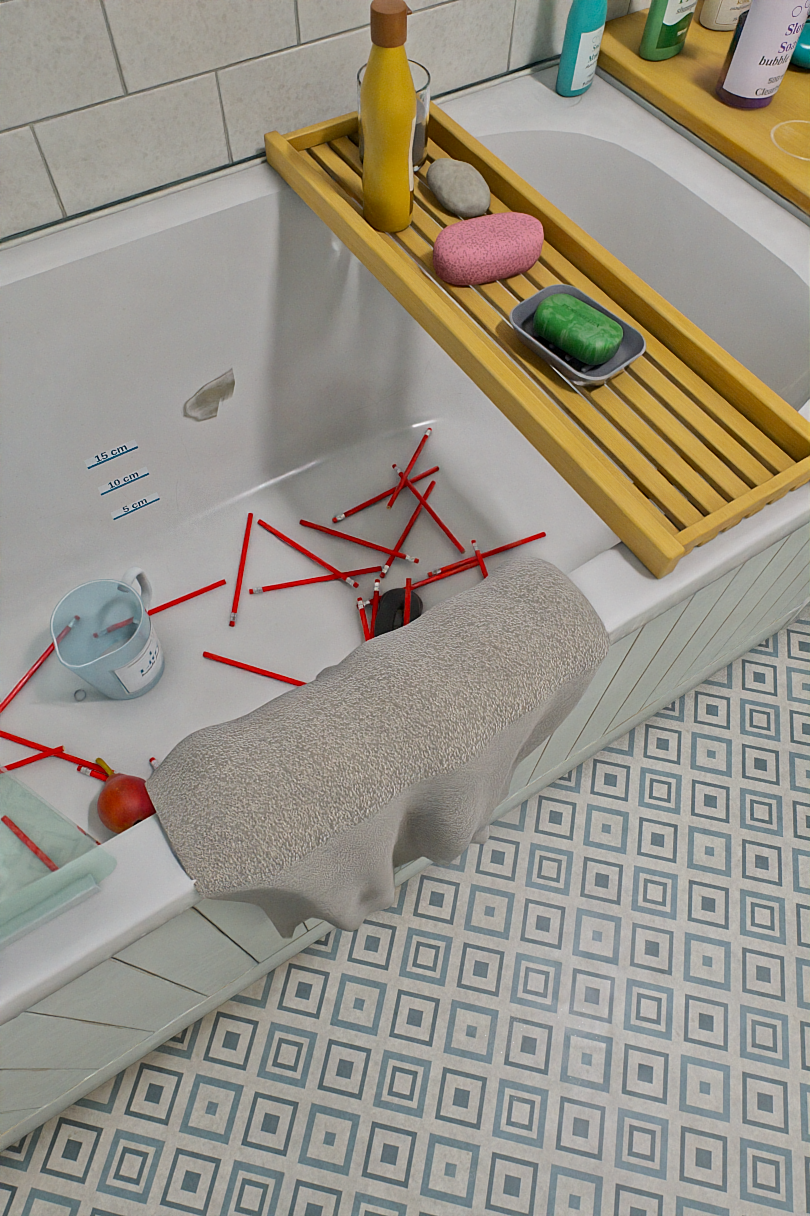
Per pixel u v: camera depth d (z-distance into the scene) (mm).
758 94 959
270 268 992
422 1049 966
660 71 1021
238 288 988
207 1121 924
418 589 1139
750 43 920
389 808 584
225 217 916
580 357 747
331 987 998
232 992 966
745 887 1071
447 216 887
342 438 1256
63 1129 917
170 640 1088
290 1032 972
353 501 1215
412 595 1109
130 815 905
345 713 576
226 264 957
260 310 1027
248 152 944
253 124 922
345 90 953
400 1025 978
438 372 1252
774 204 930
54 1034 658
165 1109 929
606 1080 954
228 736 570
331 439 1249
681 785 1140
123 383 991
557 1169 909
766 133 955
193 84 853
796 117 974
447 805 630
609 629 640
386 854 611
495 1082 951
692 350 768
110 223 882
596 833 1103
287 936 746
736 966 1021
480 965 1015
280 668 1071
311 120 958
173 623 1101
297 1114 929
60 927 517
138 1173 898
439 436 1286
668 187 969
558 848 1091
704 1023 988
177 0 786
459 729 579
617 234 1044
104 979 619
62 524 1088
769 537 700
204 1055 957
